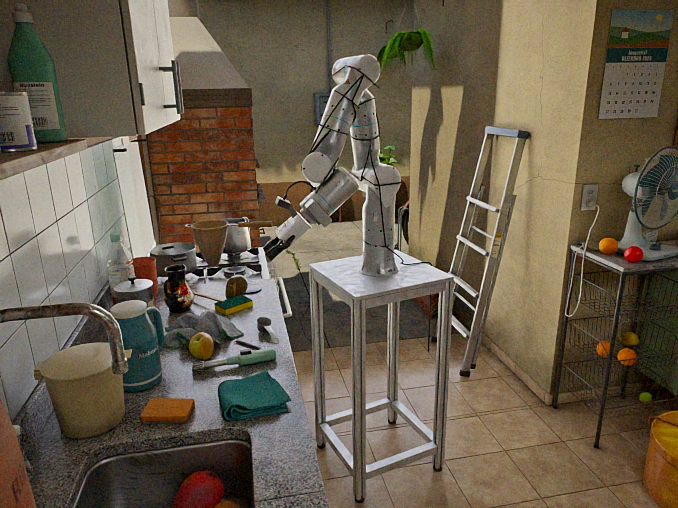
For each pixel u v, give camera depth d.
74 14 0.967
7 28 0.953
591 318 2.568
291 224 1.680
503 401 2.721
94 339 1.549
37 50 0.886
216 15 5.671
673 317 2.425
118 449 1.085
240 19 5.730
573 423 2.530
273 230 6.279
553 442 2.396
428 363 3.118
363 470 2.019
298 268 4.857
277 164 6.282
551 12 2.393
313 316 2.183
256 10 5.736
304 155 6.315
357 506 2.046
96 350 1.122
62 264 1.372
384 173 1.861
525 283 2.799
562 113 2.372
